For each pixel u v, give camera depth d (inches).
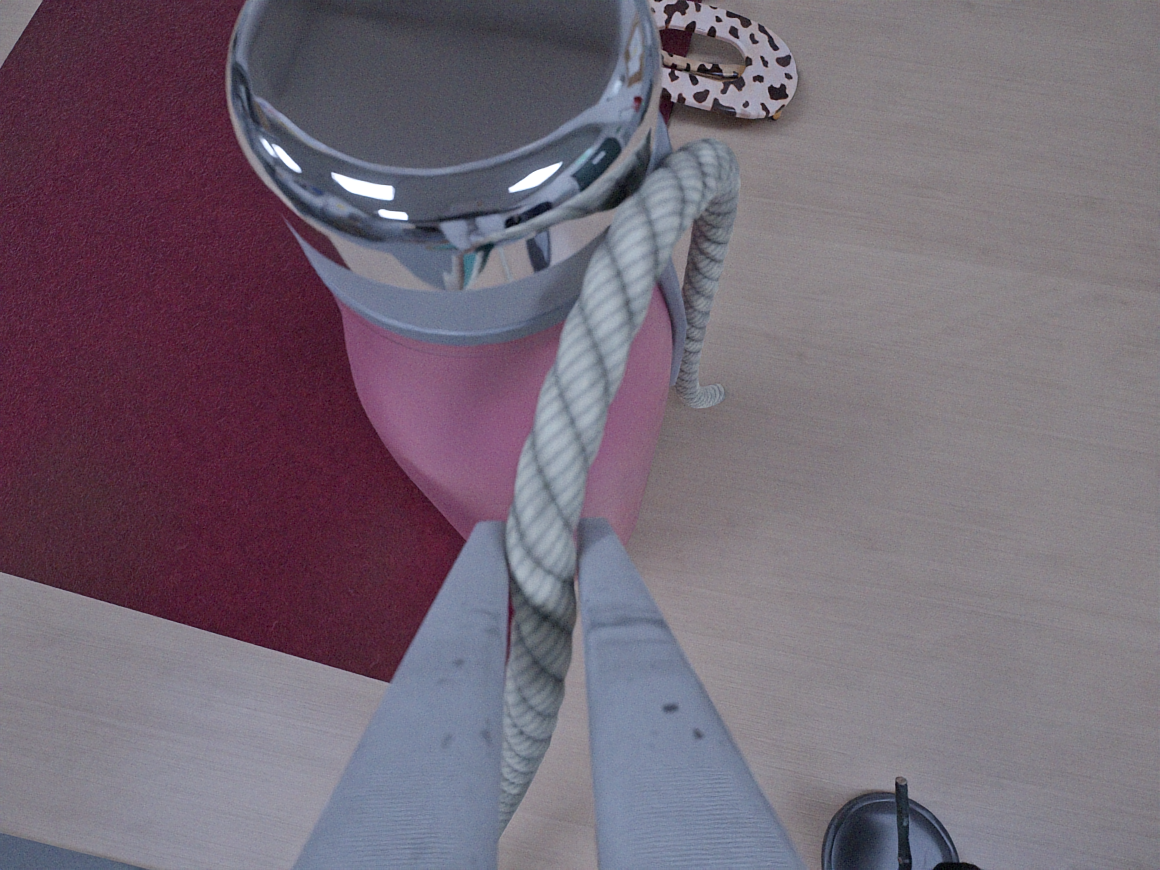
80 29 14.90
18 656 11.27
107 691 11.08
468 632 2.96
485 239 3.26
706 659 11.00
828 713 10.73
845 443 11.98
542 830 10.35
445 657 2.83
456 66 3.32
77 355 12.65
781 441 12.01
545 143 3.19
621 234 3.35
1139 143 13.60
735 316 12.73
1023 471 11.76
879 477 11.79
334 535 11.57
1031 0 14.71
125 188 13.68
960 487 11.70
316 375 12.42
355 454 11.97
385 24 3.41
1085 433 11.93
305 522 11.64
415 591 11.27
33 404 12.39
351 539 11.54
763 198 13.45
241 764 10.72
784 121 13.96
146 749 10.81
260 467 11.94
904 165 13.59
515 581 3.51
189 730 10.88
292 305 12.84
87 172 13.82
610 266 3.31
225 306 12.87
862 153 13.69
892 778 10.44
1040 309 12.62
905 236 13.13
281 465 11.94
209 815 10.52
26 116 14.26
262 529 11.62
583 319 3.29
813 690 10.83
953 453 11.88
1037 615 11.07
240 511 11.72
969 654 10.93
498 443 5.31
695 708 2.59
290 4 3.46
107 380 12.49
